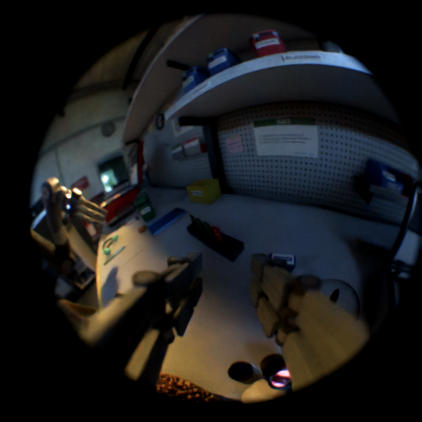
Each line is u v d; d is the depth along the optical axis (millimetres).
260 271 71
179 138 576
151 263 231
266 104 262
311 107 184
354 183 211
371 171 126
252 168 447
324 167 271
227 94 195
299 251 203
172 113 239
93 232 941
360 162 164
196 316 122
